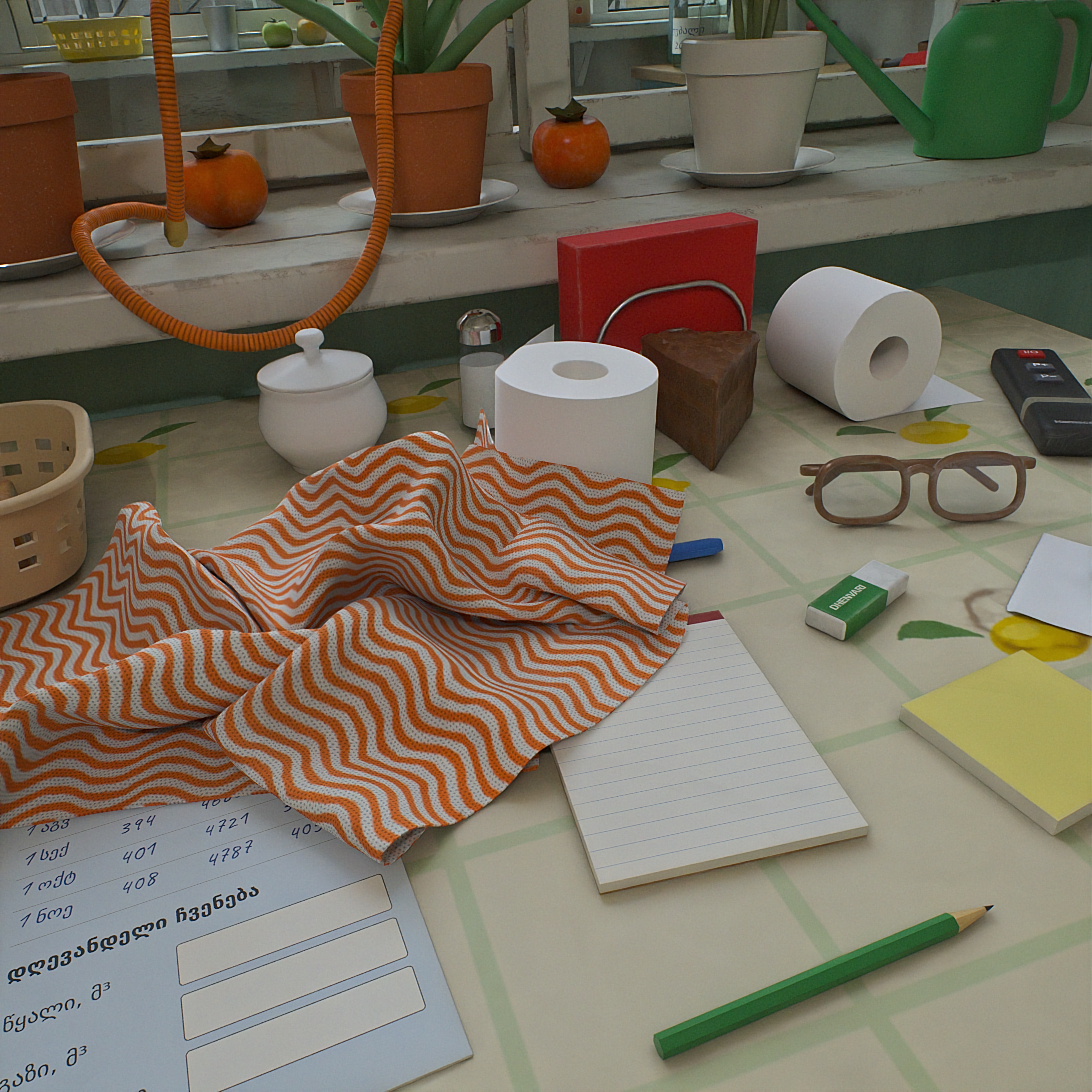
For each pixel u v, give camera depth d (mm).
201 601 449
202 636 400
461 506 485
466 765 387
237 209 773
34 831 375
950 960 307
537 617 459
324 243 725
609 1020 295
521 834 362
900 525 547
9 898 347
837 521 547
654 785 372
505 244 707
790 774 374
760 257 891
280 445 622
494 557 495
